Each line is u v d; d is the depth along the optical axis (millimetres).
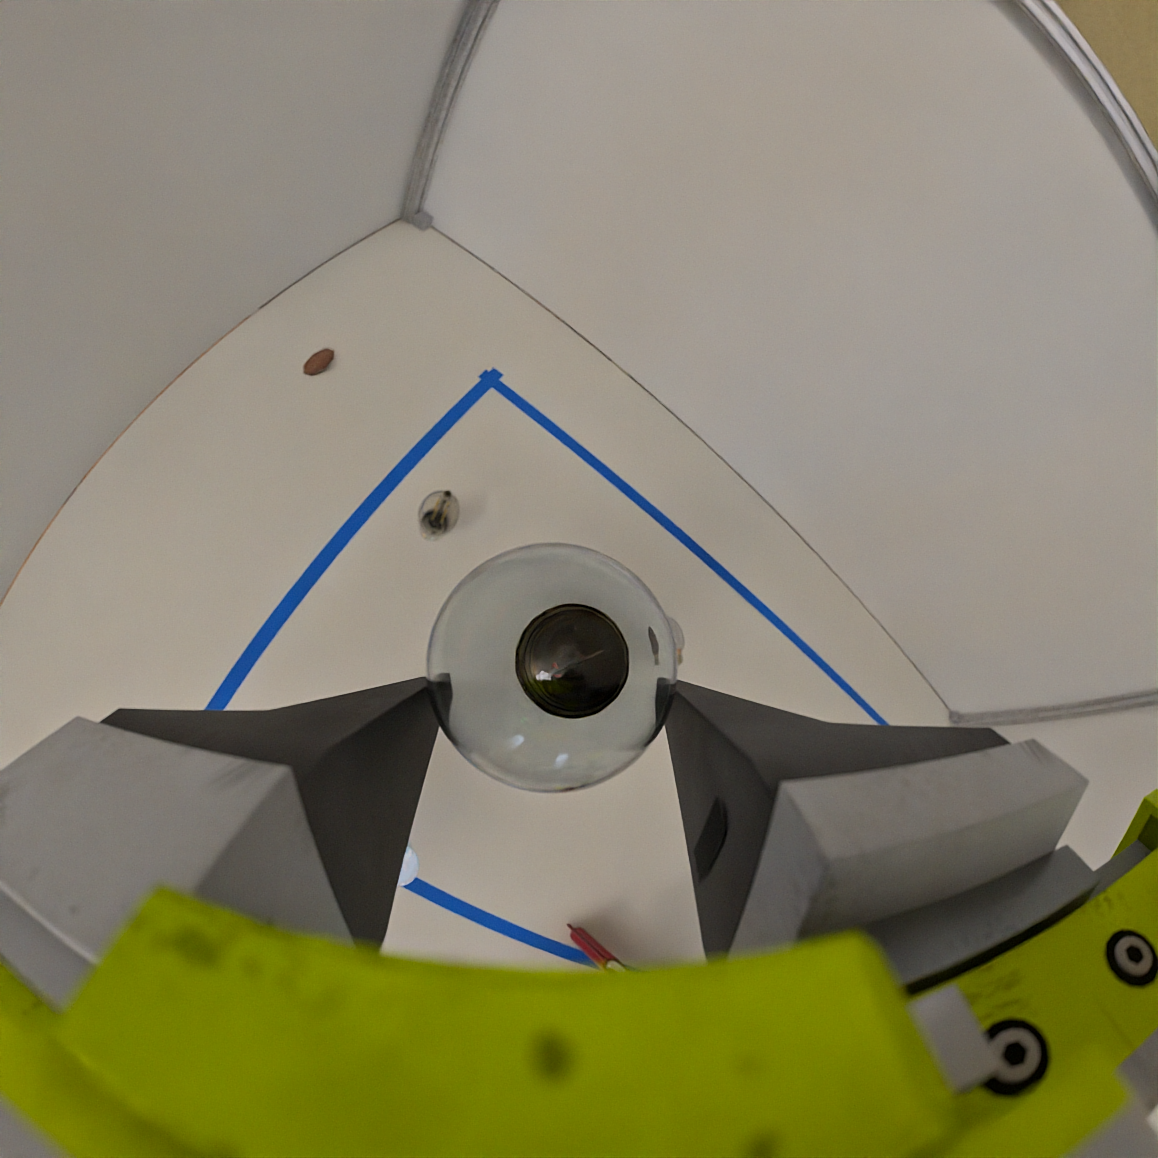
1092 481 323
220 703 331
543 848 417
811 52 196
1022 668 573
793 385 478
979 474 418
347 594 398
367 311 459
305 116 241
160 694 308
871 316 368
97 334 224
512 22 254
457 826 392
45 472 243
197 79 127
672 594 538
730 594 574
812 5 157
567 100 321
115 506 315
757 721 66
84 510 298
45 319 162
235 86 159
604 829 446
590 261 475
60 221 122
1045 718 588
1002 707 665
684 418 599
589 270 485
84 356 223
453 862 382
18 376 164
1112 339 218
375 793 61
